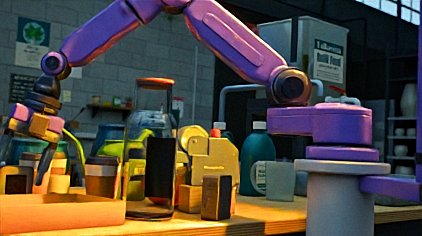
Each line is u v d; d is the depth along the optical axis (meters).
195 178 1.130
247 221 1.030
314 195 0.938
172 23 8.158
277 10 9.975
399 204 1.502
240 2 9.313
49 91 1.014
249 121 2.155
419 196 0.724
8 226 0.761
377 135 10.288
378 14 12.392
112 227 0.874
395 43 12.893
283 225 1.094
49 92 1.014
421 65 0.750
